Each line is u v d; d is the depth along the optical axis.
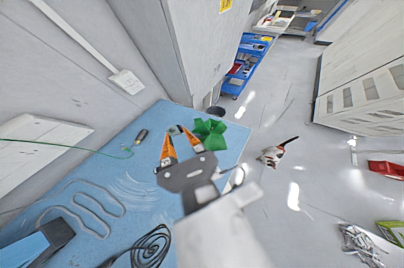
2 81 0.179
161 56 0.316
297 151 1.134
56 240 0.248
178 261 0.061
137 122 0.469
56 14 0.180
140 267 0.245
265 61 2.148
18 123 0.201
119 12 0.236
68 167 0.354
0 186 0.219
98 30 0.239
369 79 0.932
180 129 0.226
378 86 0.834
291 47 2.473
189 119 0.474
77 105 0.282
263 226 0.819
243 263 0.054
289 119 1.362
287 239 0.779
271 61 2.145
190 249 0.059
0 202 0.261
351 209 0.867
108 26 0.248
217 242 0.059
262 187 0.959
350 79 1.113
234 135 0.427
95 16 0.224
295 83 1.755
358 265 0.709
